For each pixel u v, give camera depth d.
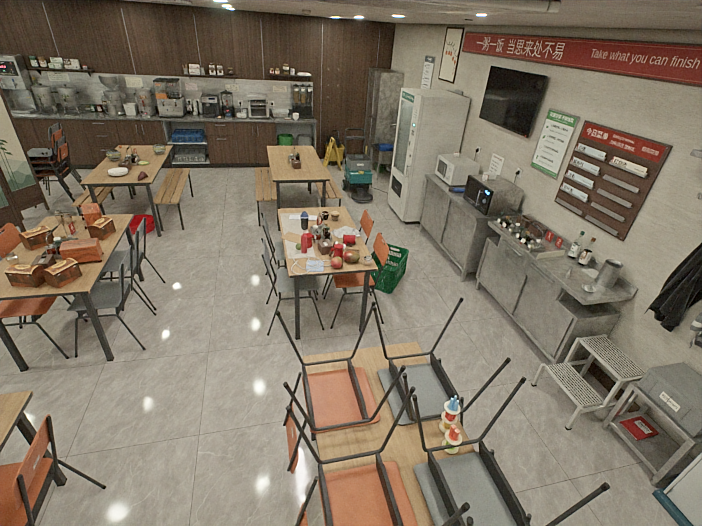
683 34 2.436
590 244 3.240
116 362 3.078
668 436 2.690
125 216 3.649
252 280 4.172
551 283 3.058
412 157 5.055
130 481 2.307
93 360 3.080
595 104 3.095
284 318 3.671
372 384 2.120
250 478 2.369
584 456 2.646
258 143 7.086
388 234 5.330
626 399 2.637
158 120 6.474
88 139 6.404
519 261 3.471
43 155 5.056
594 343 2.912
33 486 1.838
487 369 3.281
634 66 2.750
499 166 4.369
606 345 2.902
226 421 2.693
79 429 2.569
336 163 7.937
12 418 1.805
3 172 4.663
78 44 6.177
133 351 3.189
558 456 2.633
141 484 2.297
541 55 3.614
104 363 3.061
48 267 2.632
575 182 3.323
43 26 5.959
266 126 6.957
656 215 2.684
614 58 2.896
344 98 7.596
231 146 7.003
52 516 2.122
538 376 3.086
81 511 2.153
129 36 6.275
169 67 6.634
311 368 2.189
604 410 2.992
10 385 2.828
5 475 1.870
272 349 3.314
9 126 4.623
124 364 3.066
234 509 2.214
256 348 3.311
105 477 2.317
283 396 2.905
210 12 6.354
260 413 2.766
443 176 4.739
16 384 2.838
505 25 4.097
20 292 2.592
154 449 2.486
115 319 3.504
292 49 6.924
